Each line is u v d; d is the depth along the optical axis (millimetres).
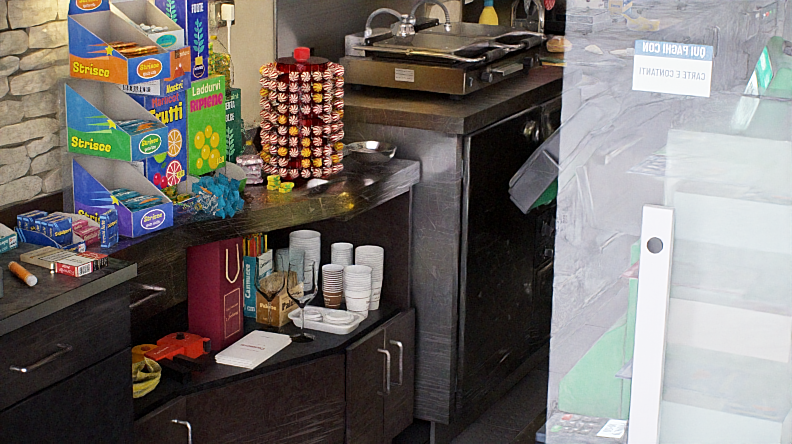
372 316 3834
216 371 3430
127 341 2798
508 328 4251
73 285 2616
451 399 3976
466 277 3898
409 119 3810
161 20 3239
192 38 3294
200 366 3392
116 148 3029
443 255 3863
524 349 4406
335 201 3453
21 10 2968
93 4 3080
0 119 2960
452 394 3978
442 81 3957
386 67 4025
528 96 4148
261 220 3318
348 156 3858
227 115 3533
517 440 1911
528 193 1375
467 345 3971
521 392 4512
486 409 4367
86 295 2633
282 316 3746
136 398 3260
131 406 2840
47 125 3090
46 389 2596
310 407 3570
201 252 3511
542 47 5720
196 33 3307
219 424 3392
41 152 3086
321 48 4156
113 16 3119
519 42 4416
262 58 3877
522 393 4504
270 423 3495
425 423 4265
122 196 3122
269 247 4029
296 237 3986
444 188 3814
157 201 3131
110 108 3173
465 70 3917
